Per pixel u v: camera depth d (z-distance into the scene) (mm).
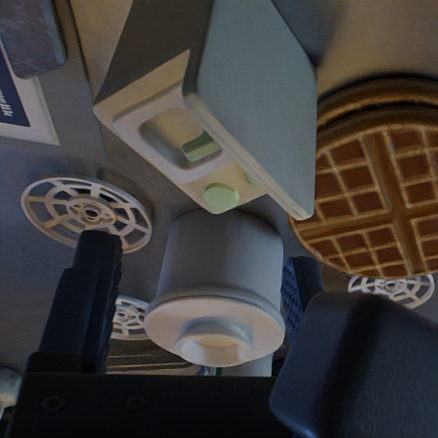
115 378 110
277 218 440
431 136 329
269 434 113
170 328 401
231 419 112
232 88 219
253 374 583
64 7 277
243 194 286
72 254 460
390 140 330
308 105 292
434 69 330
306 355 64
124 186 395
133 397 107
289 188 242
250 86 234
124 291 515
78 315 127
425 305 585
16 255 455
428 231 414
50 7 269
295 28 300
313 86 307
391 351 59
